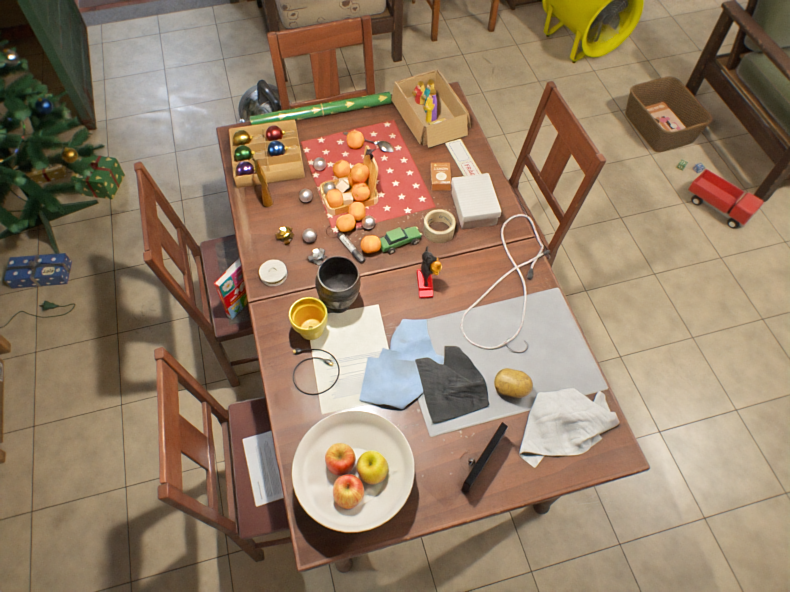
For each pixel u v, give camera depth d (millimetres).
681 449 2367
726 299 2716
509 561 2162
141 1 3863
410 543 2194
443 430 1620
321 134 2189
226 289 2021
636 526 2221
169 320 2670
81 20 3613
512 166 3130
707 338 2616
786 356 2571
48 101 2392
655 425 2417
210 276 2248
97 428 2418
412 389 1668
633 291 2739
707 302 2708
